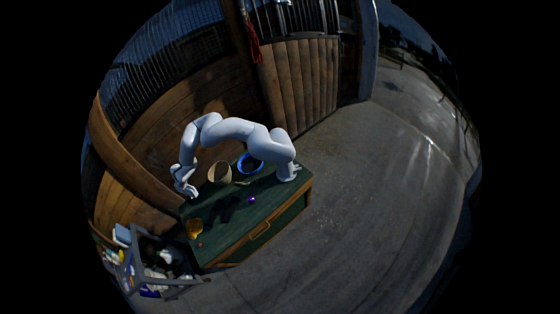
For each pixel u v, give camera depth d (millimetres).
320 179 1381
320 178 1387
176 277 763
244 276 962
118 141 387
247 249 876
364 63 1492
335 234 1061
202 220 737
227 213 725
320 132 1753
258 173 862
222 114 958
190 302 755
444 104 2151
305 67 1056
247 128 481
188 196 778
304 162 1523
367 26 843
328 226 1113
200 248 636
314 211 1214
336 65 1273
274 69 898
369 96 2080
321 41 910
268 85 972
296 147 1662
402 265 698
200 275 968
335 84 1504
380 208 1082
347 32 1010
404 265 688
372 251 889
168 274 792
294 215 1097
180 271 830
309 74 1145
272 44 722
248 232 685
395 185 1161
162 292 637
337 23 778
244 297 839
